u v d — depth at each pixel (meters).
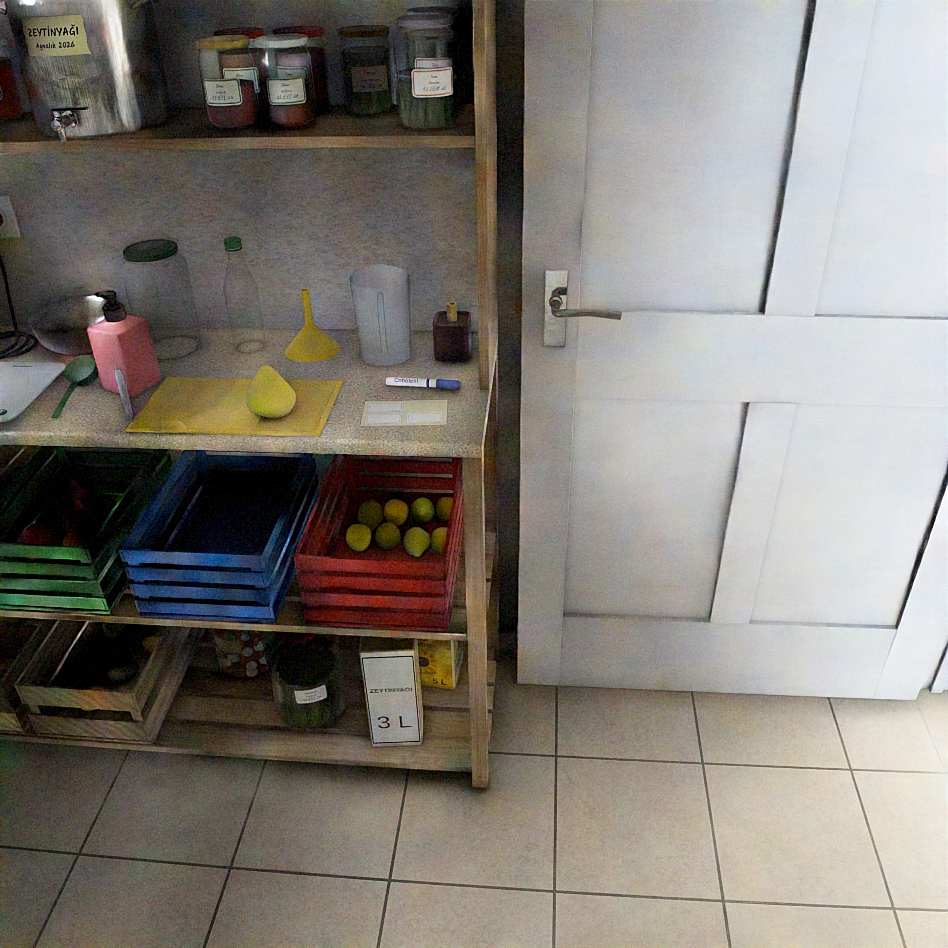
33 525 1.842
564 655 2.104
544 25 1.343
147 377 1.596
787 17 1.317
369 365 1.663
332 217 1.673
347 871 1.769
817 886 1.715
